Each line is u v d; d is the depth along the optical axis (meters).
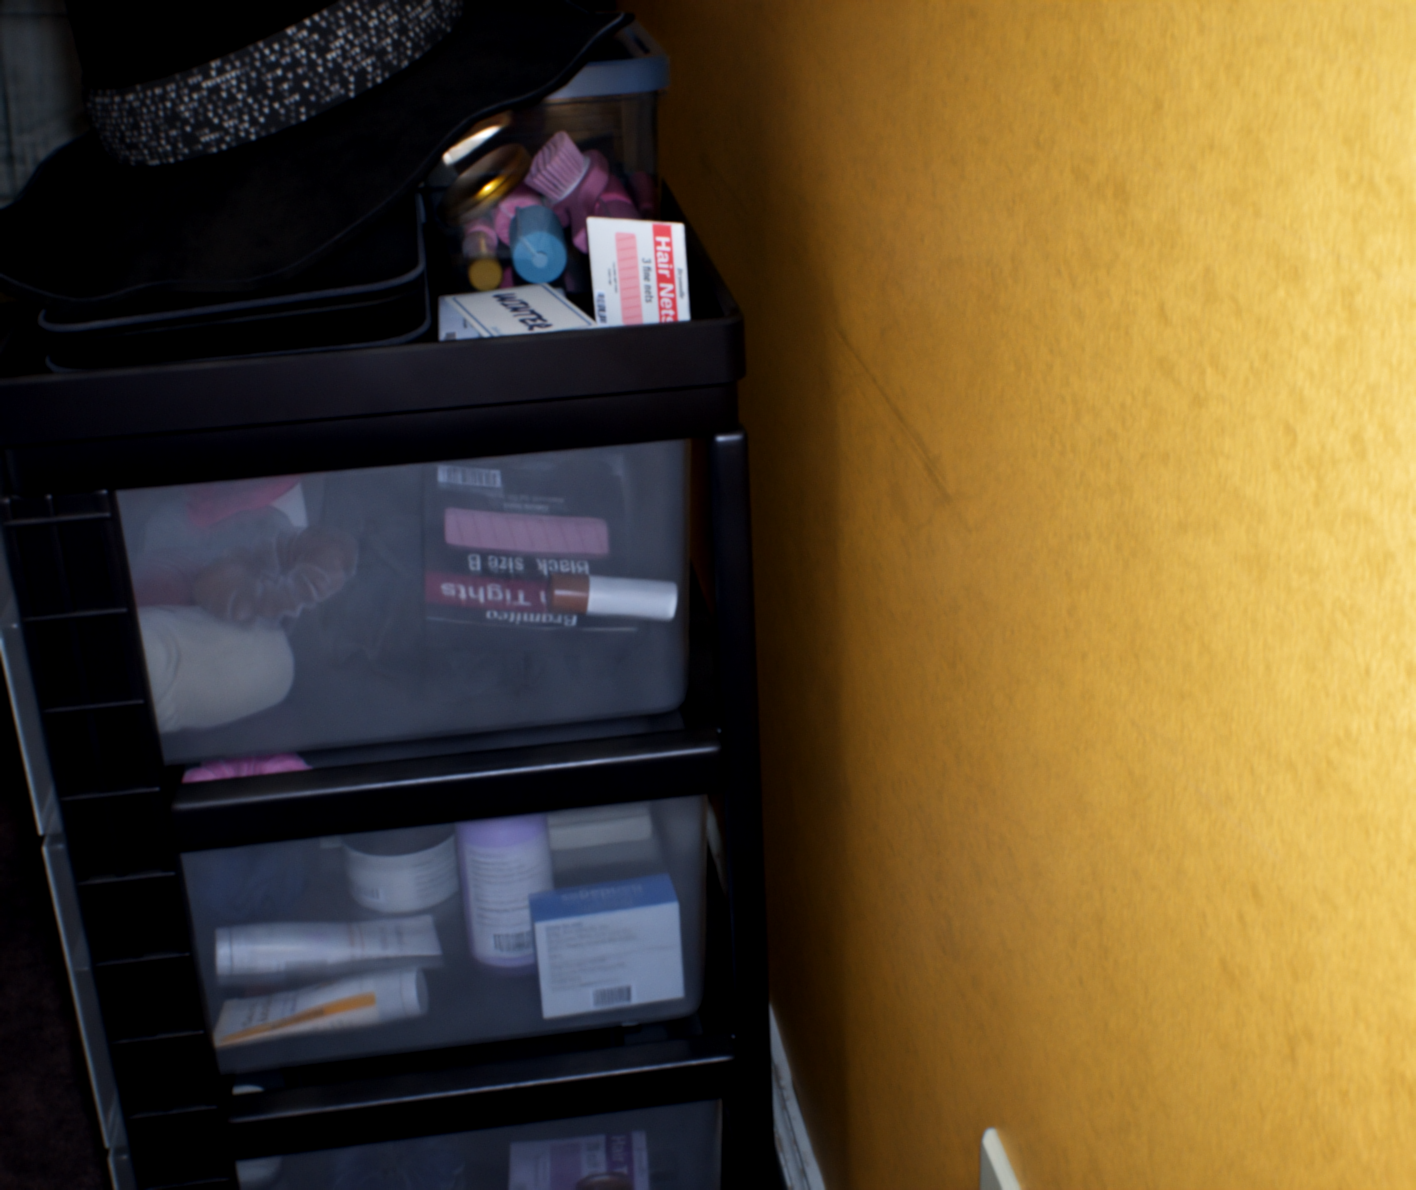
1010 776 0.676
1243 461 0.445
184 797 0.948
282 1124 1.025
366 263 0.910
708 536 1.479
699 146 1.311
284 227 0.884
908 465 0.784
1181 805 0.509
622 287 0.935
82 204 0.953
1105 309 0.529
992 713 0.691
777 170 1.019
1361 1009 0.412
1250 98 0.422
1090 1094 0.617
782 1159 1.268
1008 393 0.631
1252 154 0.424
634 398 0.896
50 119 2.612
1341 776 0.410
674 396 0.899
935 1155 0.867
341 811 0.957
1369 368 0.379
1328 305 0.394
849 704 0.966
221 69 0.898
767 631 1.221
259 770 1.209
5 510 0.873
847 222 0.856
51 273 0.921
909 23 0.711
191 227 0.898
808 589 1.053
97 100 0.935
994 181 0.623
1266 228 0.420
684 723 1.042
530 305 0.948
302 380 0.867
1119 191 0.509
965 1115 0.799
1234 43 0.427
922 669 0.796
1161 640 0.511
